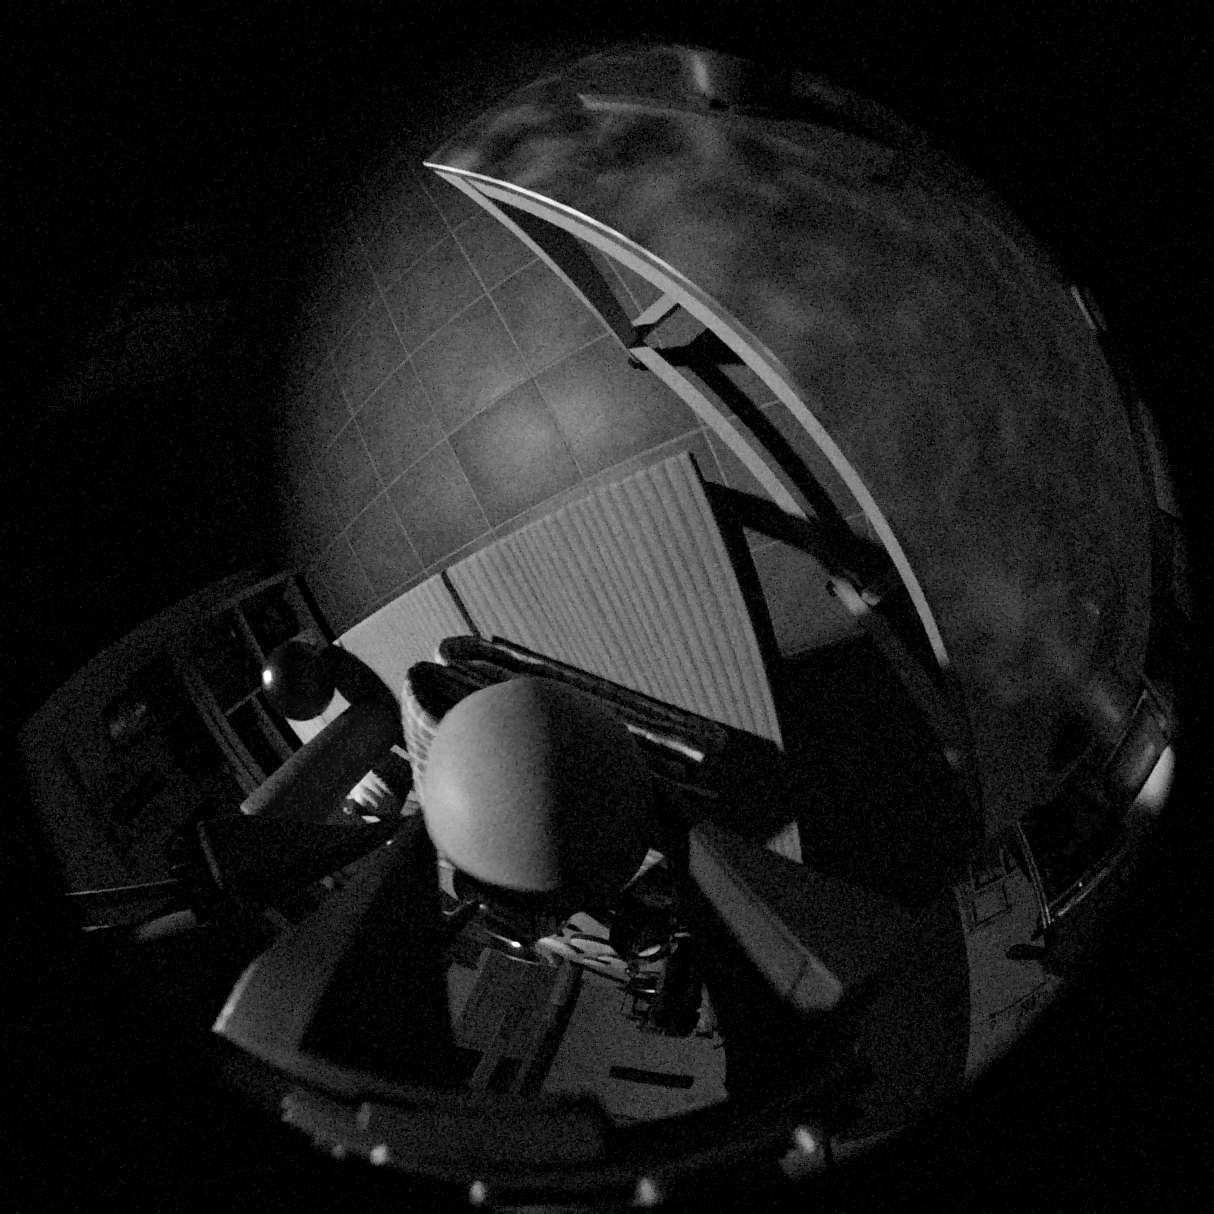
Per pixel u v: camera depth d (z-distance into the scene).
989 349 0.074
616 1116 0.820
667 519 0.159
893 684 0.974
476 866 0.064
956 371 0.093
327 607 1.590
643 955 0.280
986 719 0.162
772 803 0.217
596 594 0.185
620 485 0.158
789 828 0.224
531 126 0.069
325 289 0.828
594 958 0.460
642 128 0.065
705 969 0.063
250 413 1.209
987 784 0.179
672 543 0.163
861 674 0.999
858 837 1.313
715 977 0.057
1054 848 0.580
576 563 0.181
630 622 0.187
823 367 0.123
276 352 1.010
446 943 0.087
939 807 1.112
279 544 1.527
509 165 0.092
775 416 0.776
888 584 0.684
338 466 1.199
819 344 0.118
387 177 0.507
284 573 1.405
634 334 0.587
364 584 1.428
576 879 0.066
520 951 0.258
